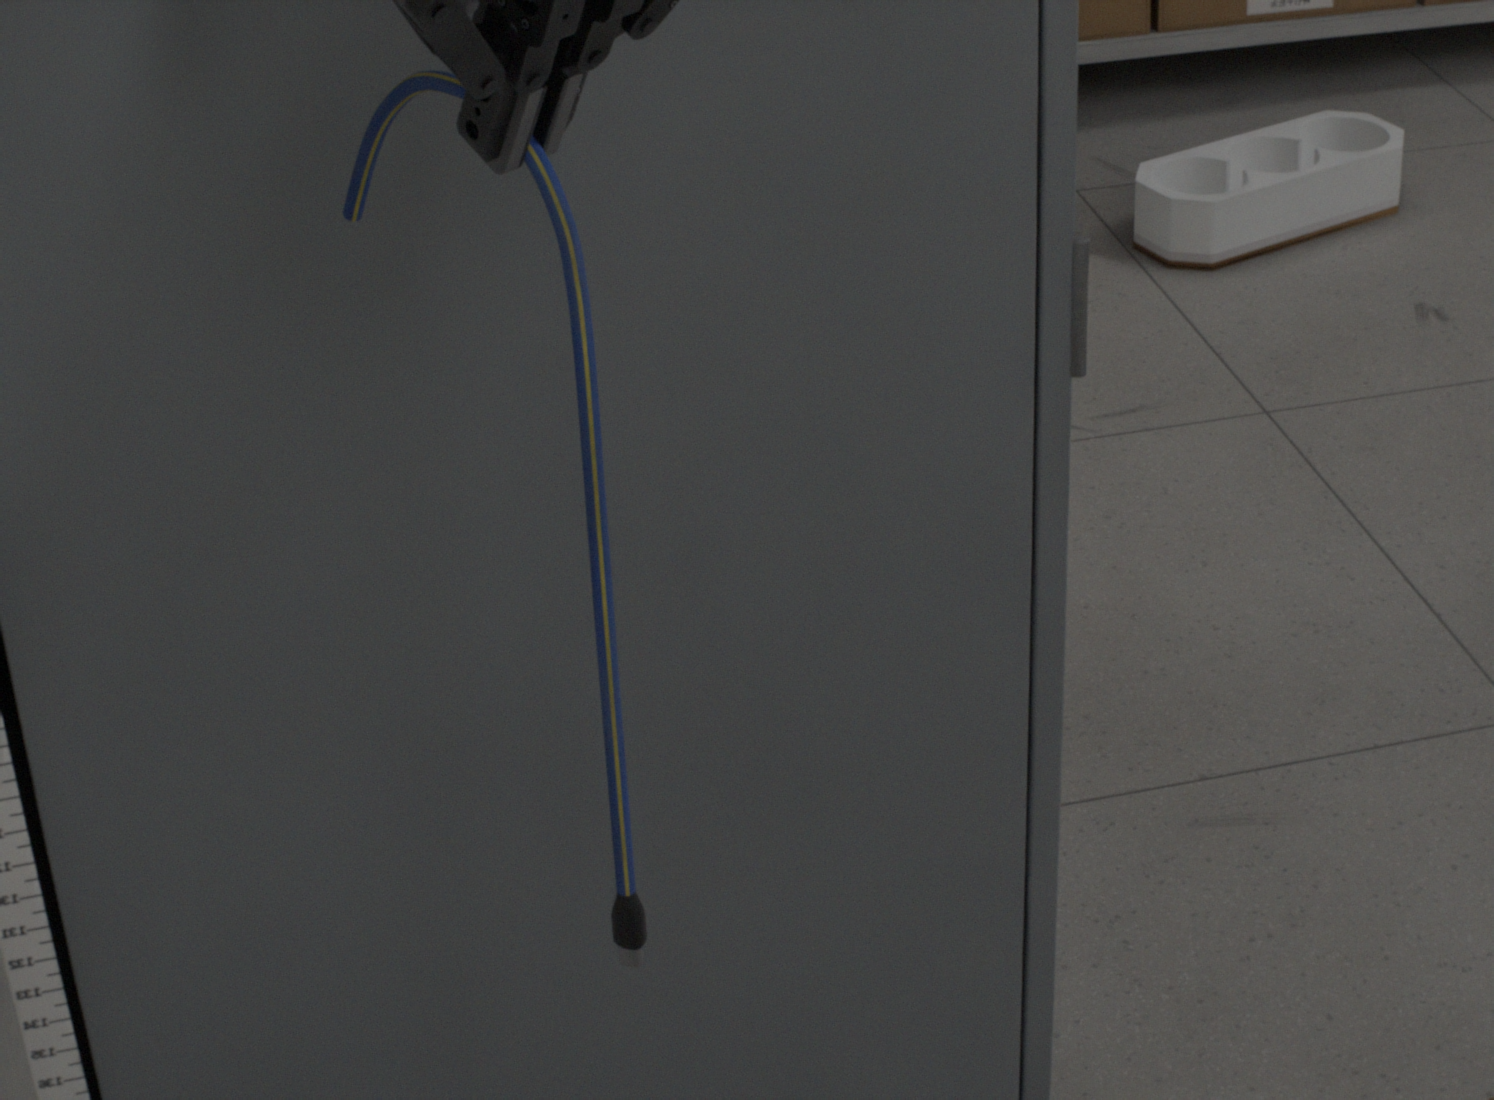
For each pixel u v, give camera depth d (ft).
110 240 3.359
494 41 2.671
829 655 3.907
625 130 3.450
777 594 3.837
